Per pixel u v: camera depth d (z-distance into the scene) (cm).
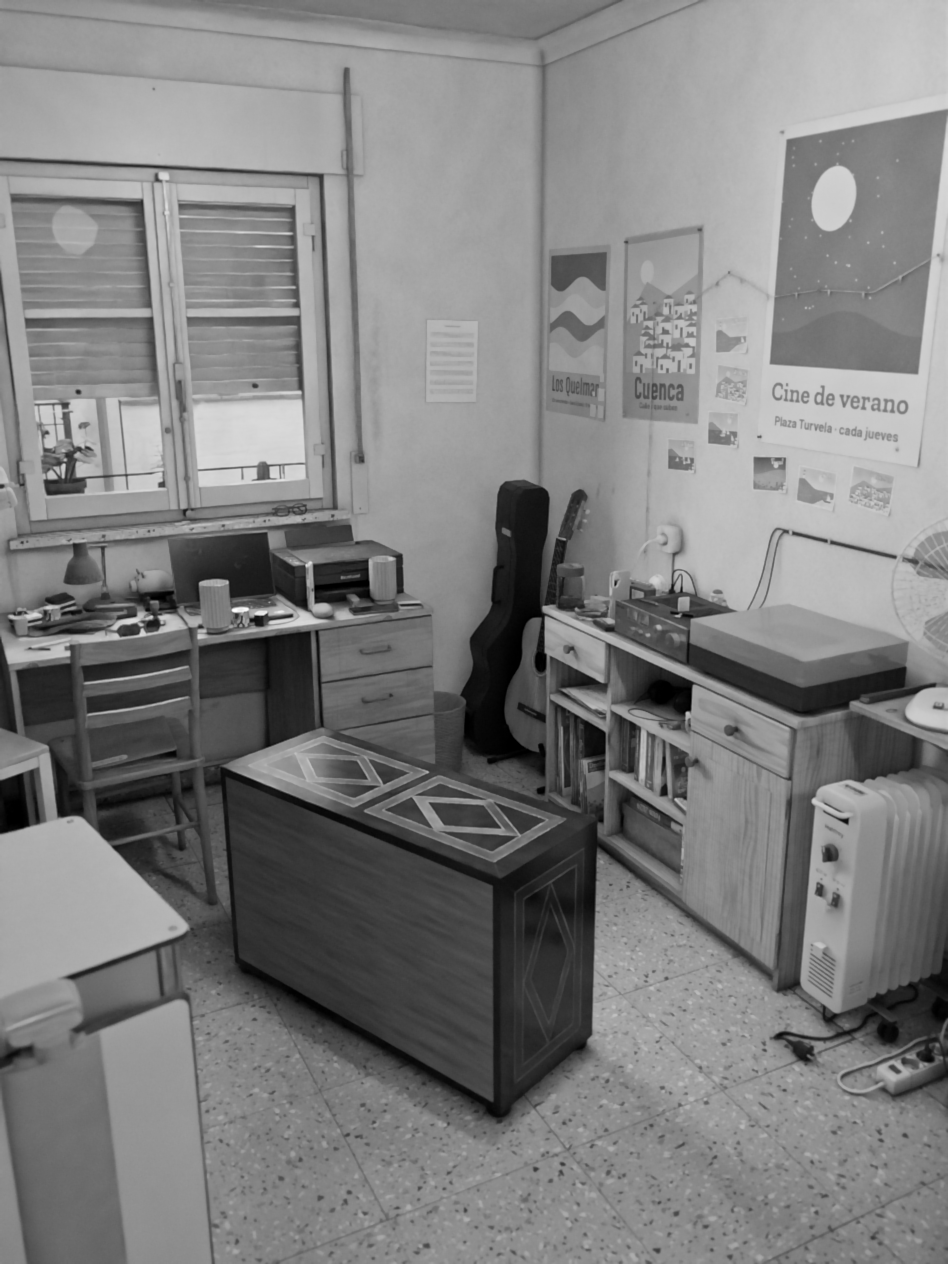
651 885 328.4
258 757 276.7
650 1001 273.1
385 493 406.8
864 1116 233.2
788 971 276.6
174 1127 139.0
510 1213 208.7
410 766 270.3
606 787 339.3
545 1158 222.4
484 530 429.3
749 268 310.5
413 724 364.5
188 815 332.8
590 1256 199.0
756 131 301.0
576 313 394.5
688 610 311.7
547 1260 198.2
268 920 272.5
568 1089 242.1
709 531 342.0
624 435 377.2
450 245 394.5
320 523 398.4
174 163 346.0
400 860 234.4
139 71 336.3
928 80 249.5
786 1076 245.7
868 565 284.7
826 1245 200.9
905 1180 215.9
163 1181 139.7
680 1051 254.3
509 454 426.0
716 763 284.0
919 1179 216.1
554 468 422.7
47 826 174.5
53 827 174.1
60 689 364.0
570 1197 212.4
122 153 338.7
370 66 366.7
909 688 259.4
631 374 368.4
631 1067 249.0
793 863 267.6
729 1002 272.4
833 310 284.0
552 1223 206.3
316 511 397.1
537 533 400.5
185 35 339.6
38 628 334.0
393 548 413.8
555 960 237.6
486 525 429.2
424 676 361.9
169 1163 139.7
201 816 314.2
